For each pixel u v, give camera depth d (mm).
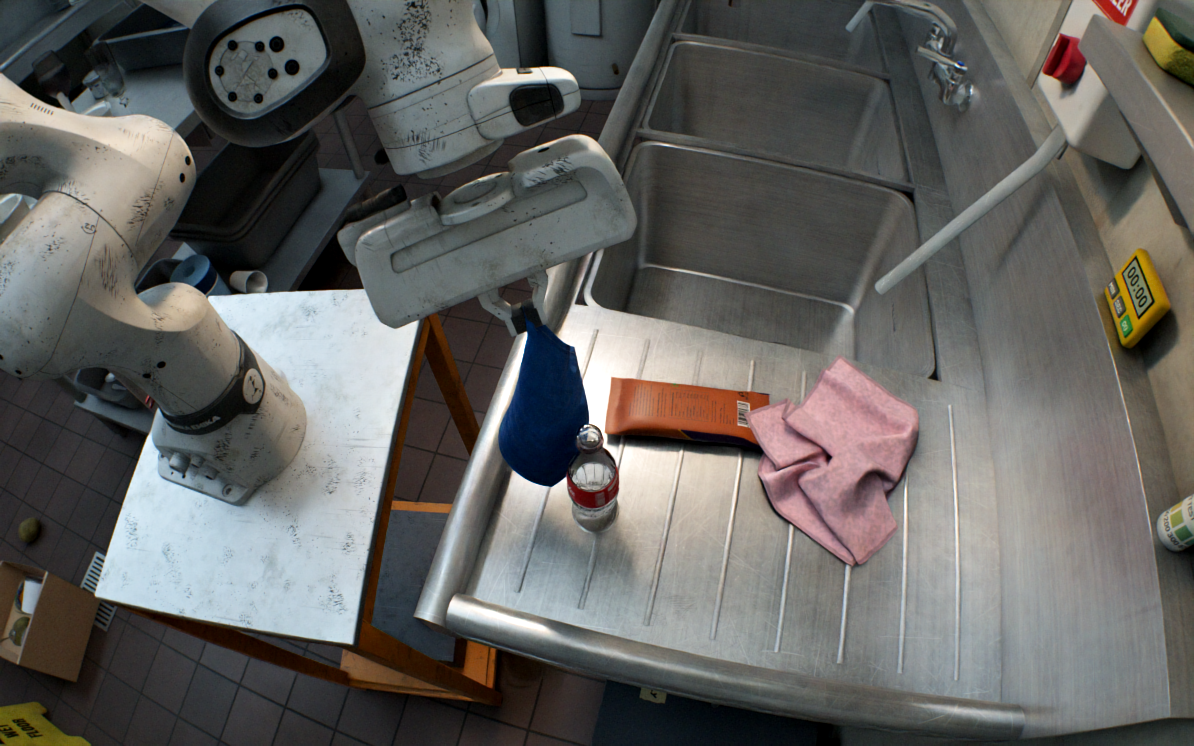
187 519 609
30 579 1318
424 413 1737
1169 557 351
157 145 398
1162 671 311
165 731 1232
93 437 1702
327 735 1264
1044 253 599
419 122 310
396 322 410
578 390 556
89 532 1518
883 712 486
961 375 730
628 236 406
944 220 893
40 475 1621
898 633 563
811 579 599
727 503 647
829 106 1255
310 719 1282
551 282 757
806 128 1322
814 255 1118
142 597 557
